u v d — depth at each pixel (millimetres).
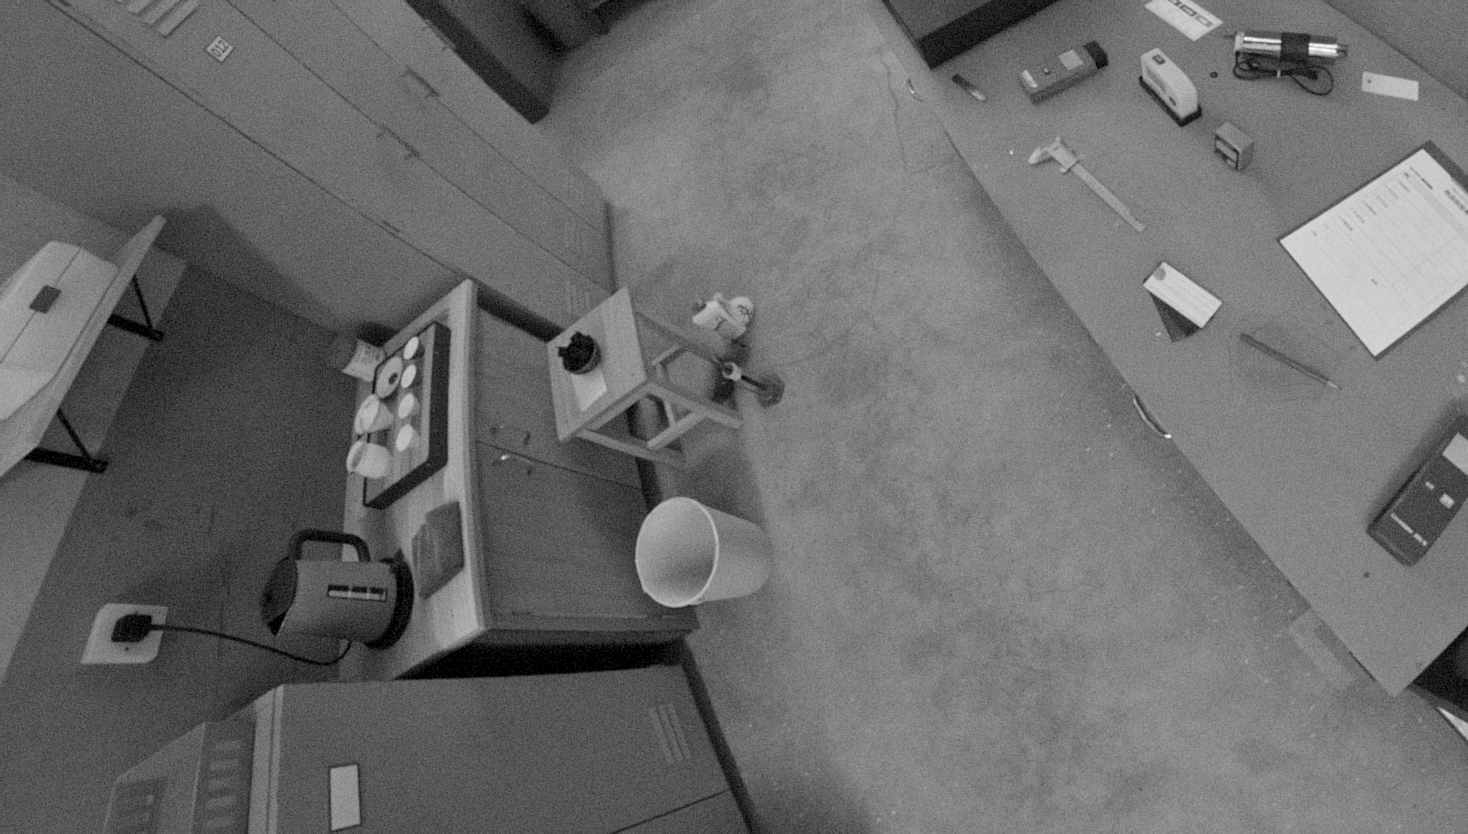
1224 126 925
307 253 775
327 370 823
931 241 1871
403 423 793
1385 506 622
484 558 728
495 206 1340
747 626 1193
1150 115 1024
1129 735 1038
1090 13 1197
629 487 1278
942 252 1844
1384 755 947
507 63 2305
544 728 637
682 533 1224
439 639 583
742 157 2174
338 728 350
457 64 1394
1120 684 1110
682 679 1033
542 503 957
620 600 987
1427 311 769
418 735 439
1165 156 971
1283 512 644
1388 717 998
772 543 1331
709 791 839
